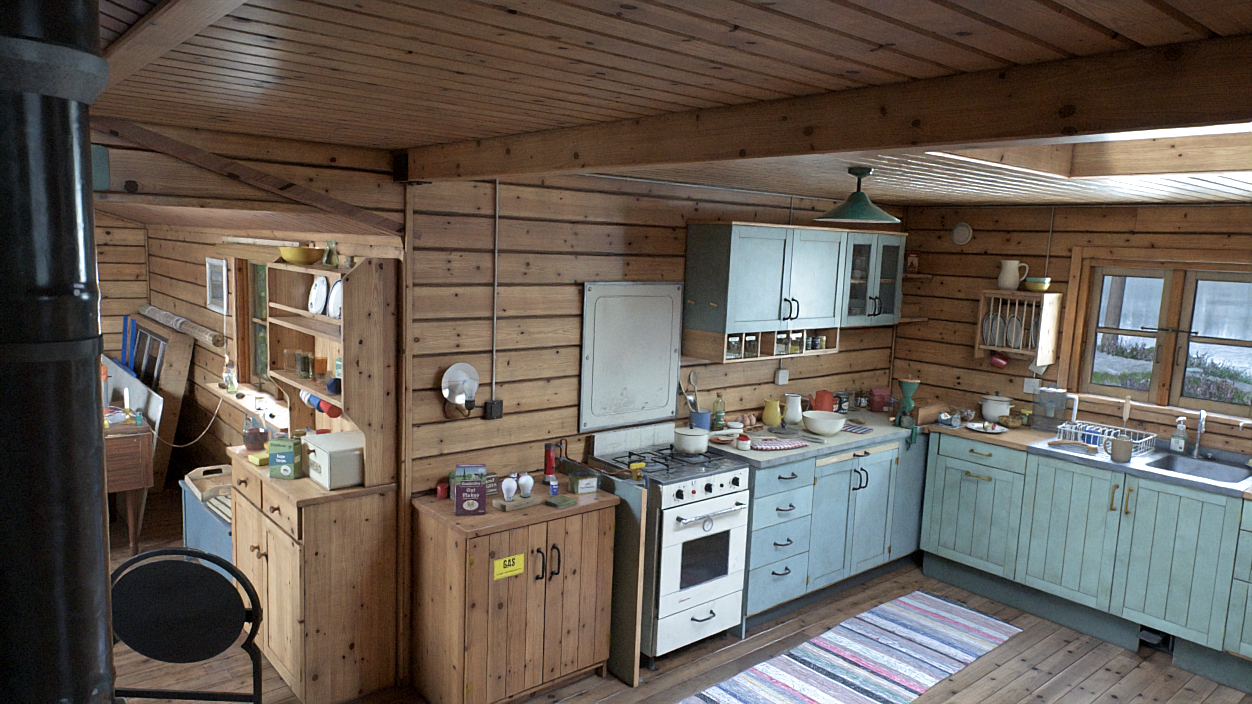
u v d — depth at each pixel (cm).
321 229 362.4
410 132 251.5
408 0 108.4
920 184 362.5
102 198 251.3
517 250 347.4
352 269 305.5
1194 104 114.1
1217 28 107.5
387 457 323.4
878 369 539.1
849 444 419.1
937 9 103.2
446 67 150.7
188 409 596.7
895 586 460.0
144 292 673.0
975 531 446.9
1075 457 403.3
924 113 144.2
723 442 400.8
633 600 341.0
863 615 420.5
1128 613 391.6
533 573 316.8
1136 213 431.0
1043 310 446.6
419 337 322.8
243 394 449.1
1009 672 371.0
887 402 499.2
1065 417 463.2
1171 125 116.3
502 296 344.9
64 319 92.5
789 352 426.6
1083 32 111.4
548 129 229.7
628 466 362.4
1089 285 452.7
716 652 376.8
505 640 312.3
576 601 332.9
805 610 424.5
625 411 395.6
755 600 390.0
